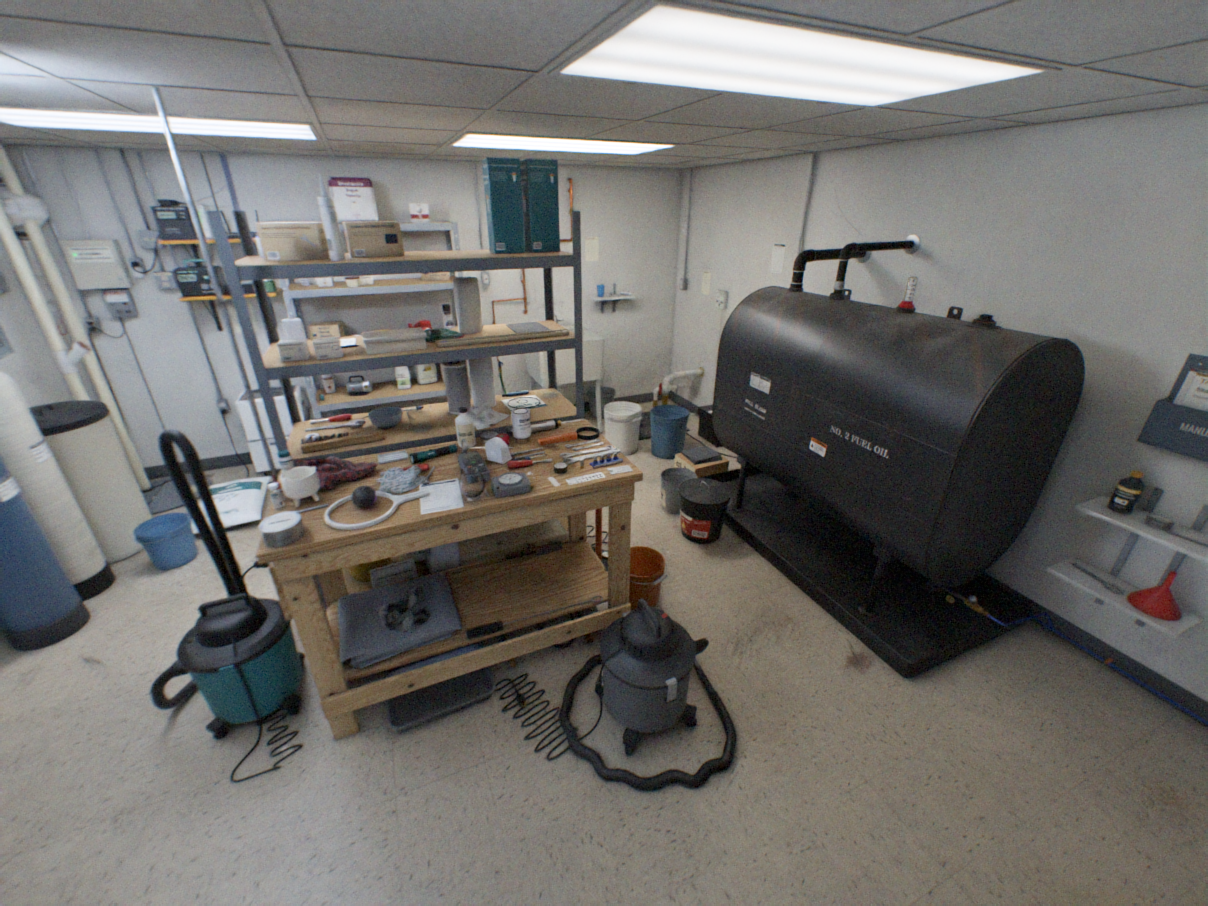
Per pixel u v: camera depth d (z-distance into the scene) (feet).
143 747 6.206
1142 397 6.515
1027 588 8.145
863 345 7.381
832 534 10.234
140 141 8.964
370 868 5.069
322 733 6.375
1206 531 6.189
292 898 4.848
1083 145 6.629
